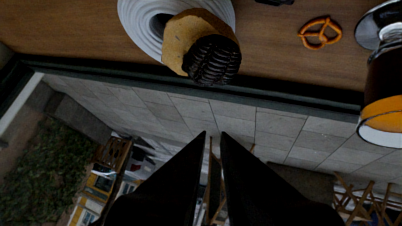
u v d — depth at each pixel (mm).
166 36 247
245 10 279
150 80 487
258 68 378
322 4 234
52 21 434
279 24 281
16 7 426
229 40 220
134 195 60
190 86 454
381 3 210
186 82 451
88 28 420
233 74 239
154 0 243
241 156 92
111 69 506
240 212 88
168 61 283
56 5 381
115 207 50
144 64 488
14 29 519
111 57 500
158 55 337
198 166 83
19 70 651
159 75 461
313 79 355
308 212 52
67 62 568
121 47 450
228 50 216
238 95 420
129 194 60
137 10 265
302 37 280
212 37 216
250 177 77
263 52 339
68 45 509
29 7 411
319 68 327
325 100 355
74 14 391
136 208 51
